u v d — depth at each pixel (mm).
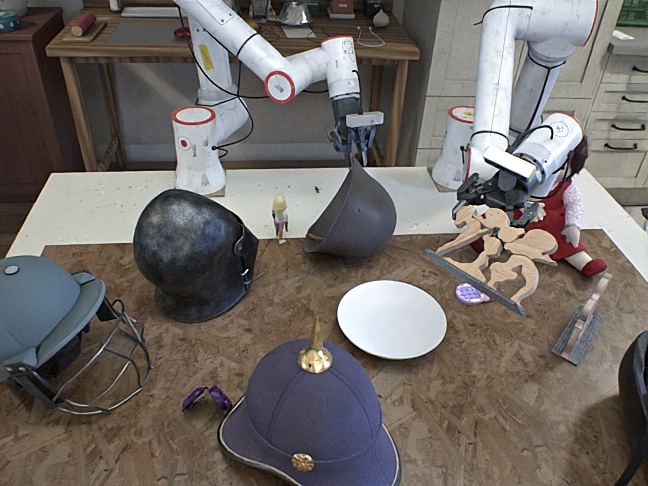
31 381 933
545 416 1040
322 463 815
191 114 1513
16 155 2623
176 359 1110
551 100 2554
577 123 1049
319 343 802
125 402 1022
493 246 923
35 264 962
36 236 1408
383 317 1221
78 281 1055
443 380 1099
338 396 800
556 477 940
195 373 1084
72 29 2235
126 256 1361
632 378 953
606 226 1567
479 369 1126
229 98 1578
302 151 3261
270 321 1207
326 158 3304
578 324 1105
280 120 3137
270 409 820
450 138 1614
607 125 2681
